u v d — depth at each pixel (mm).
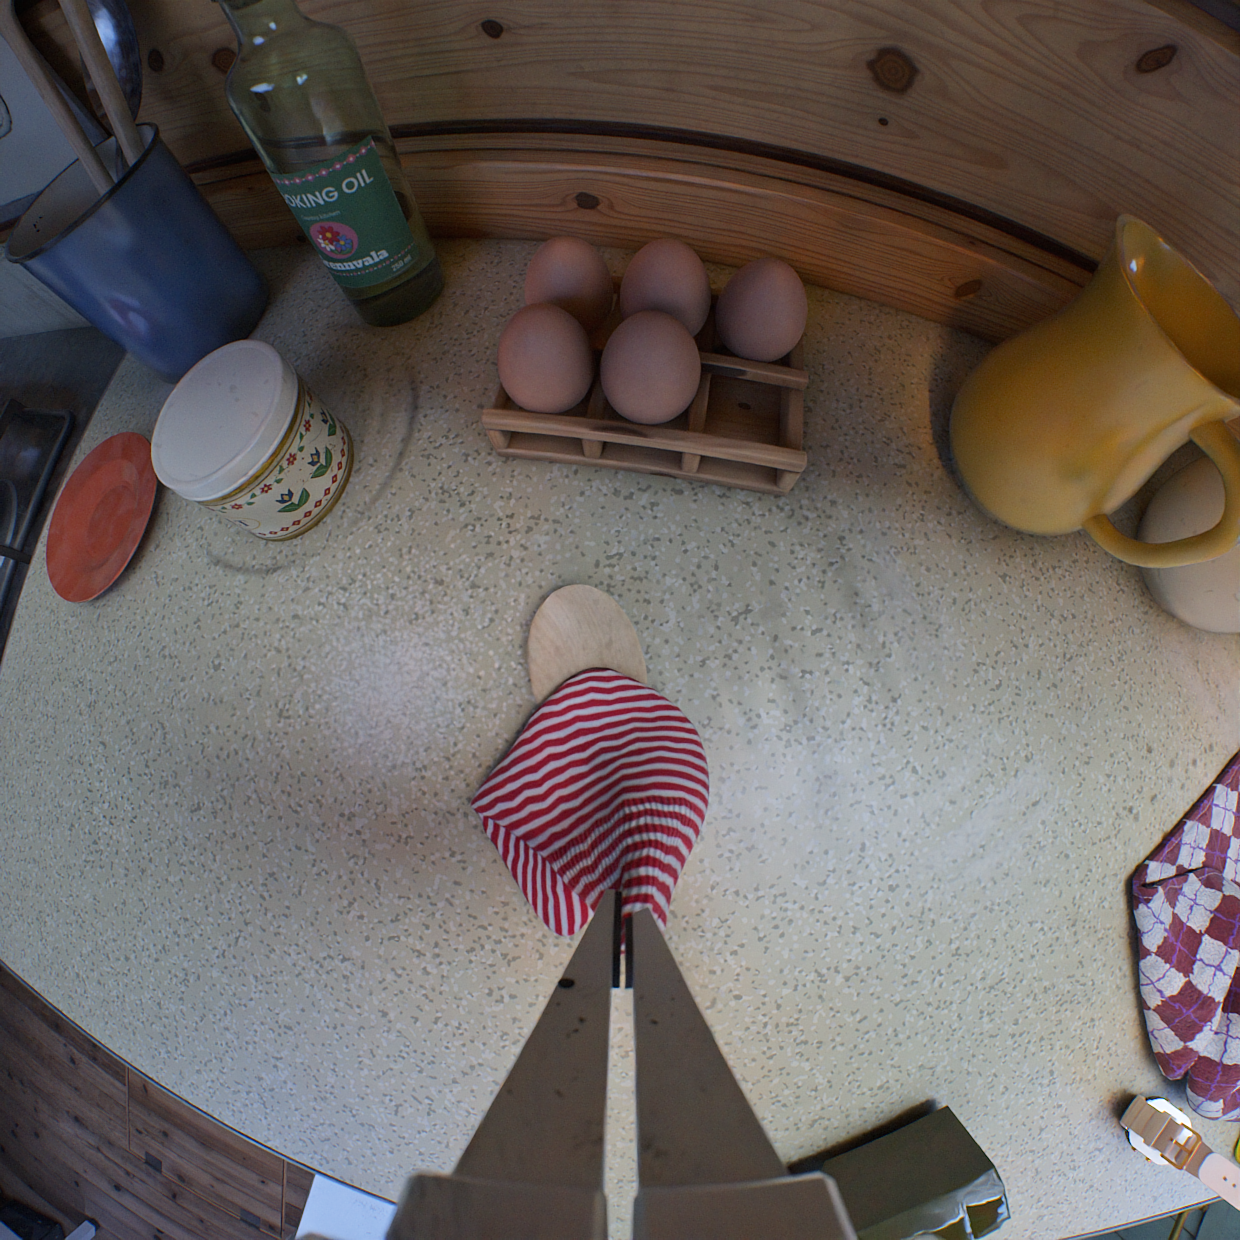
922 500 243
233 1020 182
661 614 230
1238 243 140
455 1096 179
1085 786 209
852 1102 177
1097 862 200
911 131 173
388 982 192
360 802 211
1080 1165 155
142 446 237
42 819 201
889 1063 181
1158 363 114
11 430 293
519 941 199
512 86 191
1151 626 228
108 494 243
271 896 199
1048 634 227
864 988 192
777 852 207
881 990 191
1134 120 120
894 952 195
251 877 201
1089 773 211
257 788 211
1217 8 73
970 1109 172
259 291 265
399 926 199
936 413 255
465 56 173
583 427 213
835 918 200
